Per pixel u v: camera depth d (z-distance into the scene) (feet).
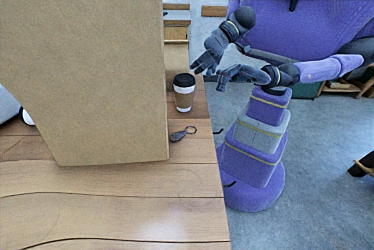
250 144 3.691
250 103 3.409
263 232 3.857
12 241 1.040
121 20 0.834
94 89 1.025
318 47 2.141
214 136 6.089
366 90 8.170
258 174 3.801
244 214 4.178
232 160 4.018
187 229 1.085
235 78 1.774
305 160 5.394
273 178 4.222
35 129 1.694
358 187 4.760
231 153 3.931
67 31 0.824
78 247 0.983
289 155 5.541
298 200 4.420
